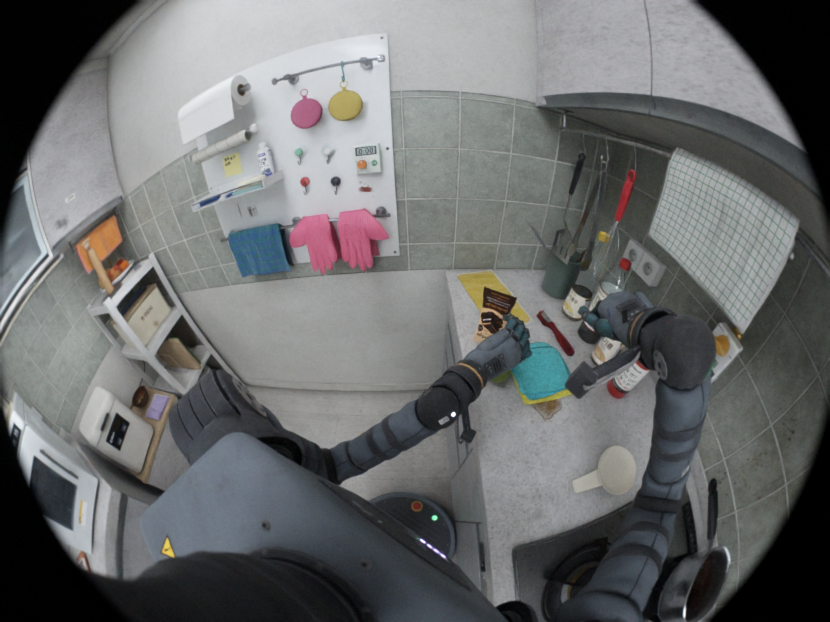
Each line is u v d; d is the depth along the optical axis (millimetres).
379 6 266
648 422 402
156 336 742
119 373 636
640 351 170
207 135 450
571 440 417
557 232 615
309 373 1358
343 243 725
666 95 111
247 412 164
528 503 336
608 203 646
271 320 1050
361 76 429
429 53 391
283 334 1119
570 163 599
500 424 466
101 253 415
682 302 391
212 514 71
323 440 1228
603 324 263
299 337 1136
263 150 510
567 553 238
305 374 1367
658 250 462
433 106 509
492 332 574
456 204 724
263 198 652
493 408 495
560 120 502
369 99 481
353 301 990
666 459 128
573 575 197
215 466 92
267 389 1461
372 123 533
